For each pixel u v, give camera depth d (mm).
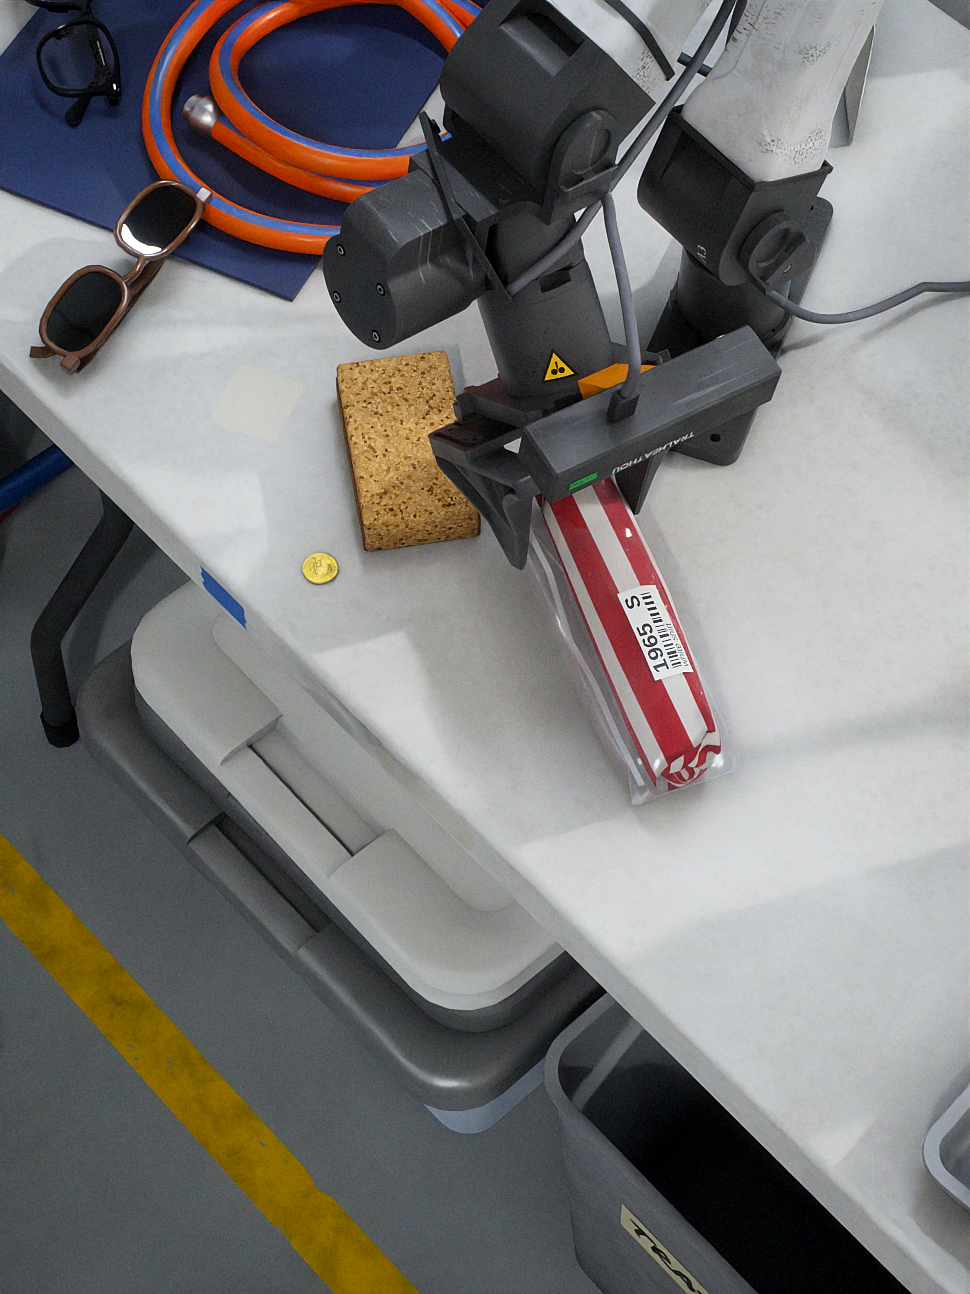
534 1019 1551
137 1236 1804
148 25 1447
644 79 1035
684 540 1256
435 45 1441
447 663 1214
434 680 1209
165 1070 1874
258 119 1351
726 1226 1808
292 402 1301
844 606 1235
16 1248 1798
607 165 1051
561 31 1042
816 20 1123
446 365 1279
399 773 1207
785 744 1191
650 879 1151
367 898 1526
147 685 1614
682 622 1229
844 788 1178
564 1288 1786
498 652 1218
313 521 1260
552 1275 1791
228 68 1380
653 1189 1438
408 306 1053
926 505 1269
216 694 1604
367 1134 1848
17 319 1330
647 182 1223
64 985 1911
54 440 1329
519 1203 1820
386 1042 1543
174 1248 1799
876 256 1361
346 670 1211
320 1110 1858
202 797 1635
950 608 1235
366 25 1449
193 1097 1862
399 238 1034
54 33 1414
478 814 1168
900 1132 1084
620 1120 1686
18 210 1373
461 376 1312
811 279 1351
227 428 1291
